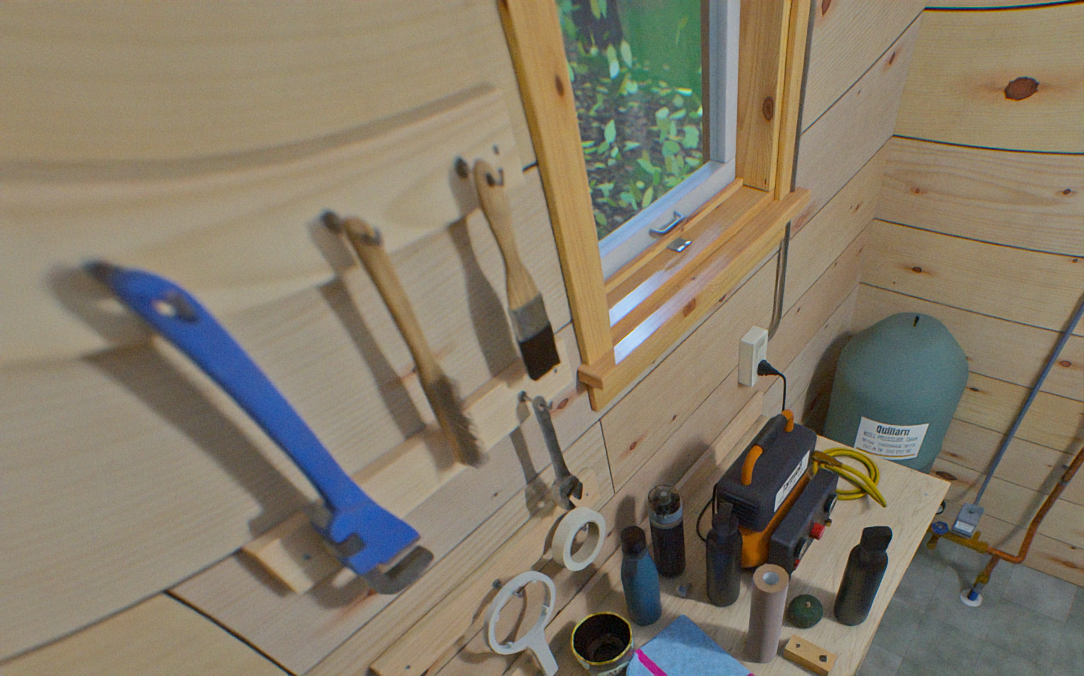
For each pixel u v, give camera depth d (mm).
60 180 473
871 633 1246
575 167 770
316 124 563
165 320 478
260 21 533
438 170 625
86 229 479
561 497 935
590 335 912
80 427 523
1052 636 2290
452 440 716
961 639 2279
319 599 723
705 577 1332
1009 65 1565
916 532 1412
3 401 500
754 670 1193
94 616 578
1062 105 1563
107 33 490
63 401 513
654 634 1242
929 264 1886
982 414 2125
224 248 520
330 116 568
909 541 1395
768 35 1102
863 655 2060
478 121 644
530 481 956
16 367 497
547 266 809
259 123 538
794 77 1141
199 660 651
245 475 605
